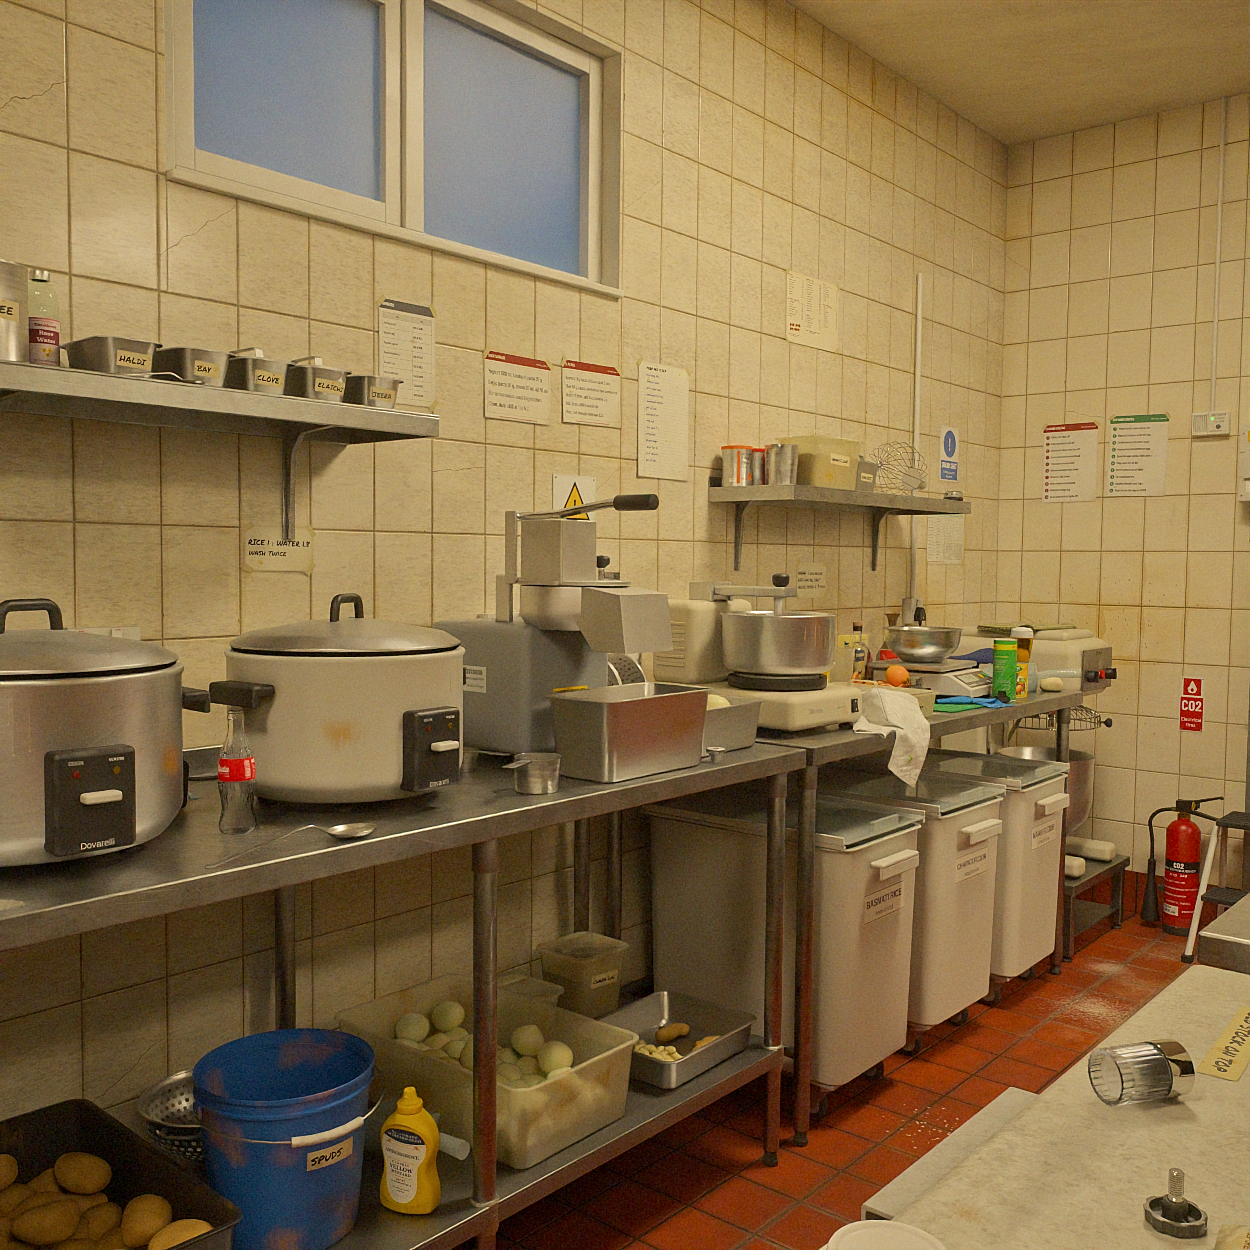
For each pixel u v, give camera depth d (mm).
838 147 3752
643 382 3085
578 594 2238
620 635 2181
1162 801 4407
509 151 2823
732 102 3327
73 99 1965
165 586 2123
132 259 2052
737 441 3412
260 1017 2310
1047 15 3572
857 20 3618
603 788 2077
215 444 2185
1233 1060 1078
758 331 3468
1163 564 4375
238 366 2004
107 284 2021
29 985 1974
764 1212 2390
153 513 2101
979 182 4516
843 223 3794
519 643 2271
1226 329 4209
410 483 2529
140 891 1424
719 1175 2532
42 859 1452
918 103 4130
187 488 2147
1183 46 3776
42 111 1929
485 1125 1914
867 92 3870
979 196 4522
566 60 2909
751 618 2746
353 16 2477
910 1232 609
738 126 3350
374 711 1818
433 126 2648
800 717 2680
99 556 2031
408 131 2559
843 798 3104
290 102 2374
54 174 1947
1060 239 4576
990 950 3310
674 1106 2279
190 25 2188
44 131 1933
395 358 2482
